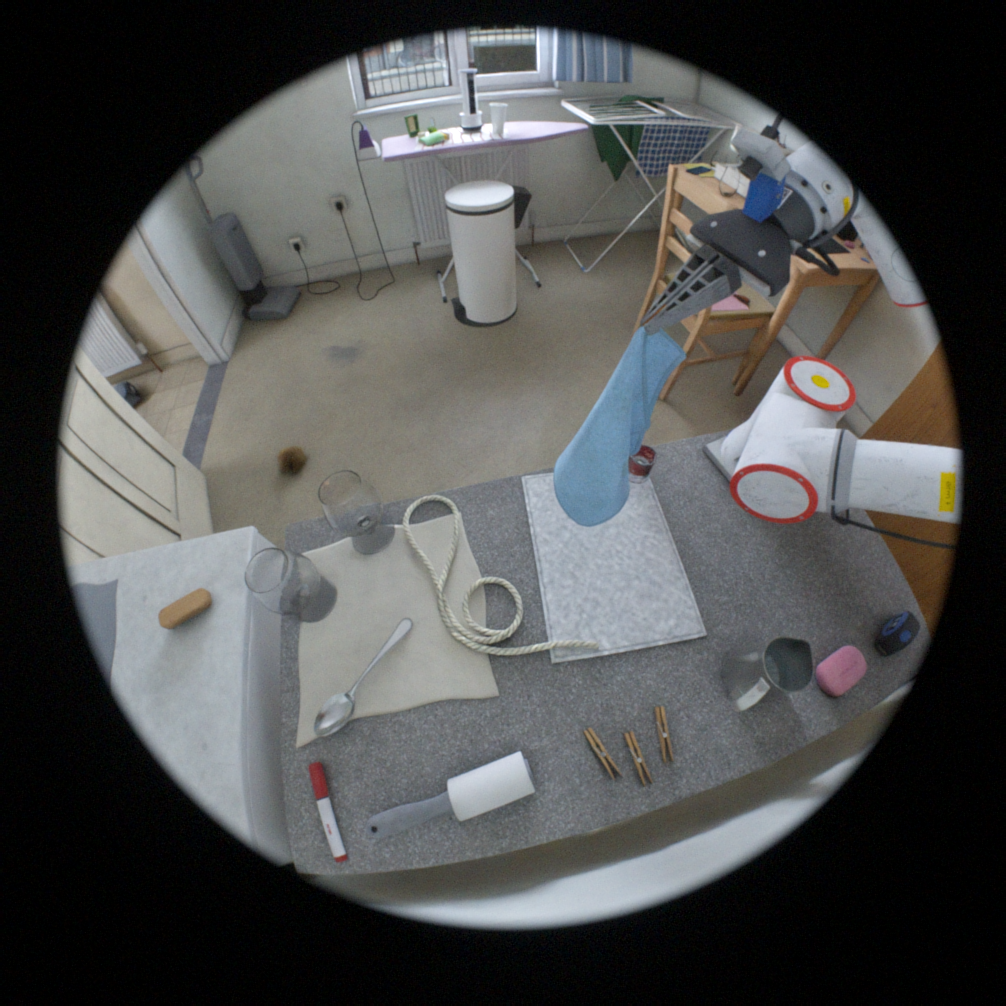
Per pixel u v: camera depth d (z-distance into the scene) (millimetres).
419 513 712
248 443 1911
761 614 591
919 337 1352
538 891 406
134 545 1082
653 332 353
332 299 2573
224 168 1946
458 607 618
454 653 581
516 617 593
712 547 657
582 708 535
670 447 773
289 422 1974
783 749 485
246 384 2153
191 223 1966
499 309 2260
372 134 2057
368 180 2269
